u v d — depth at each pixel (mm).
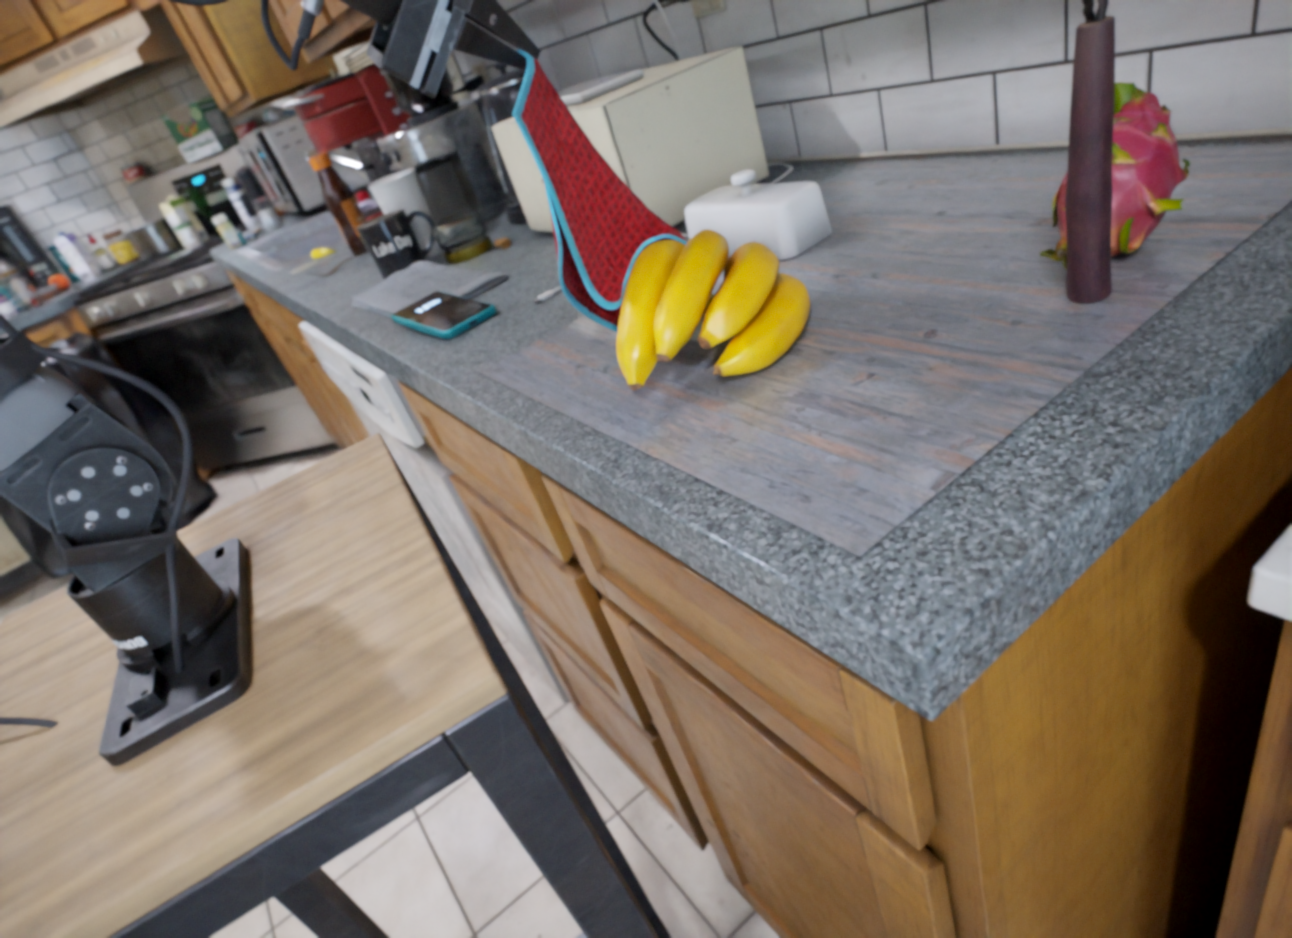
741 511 430
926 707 329
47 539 2896
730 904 1170
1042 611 359
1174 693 568
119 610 417
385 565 468
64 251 3163
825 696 441
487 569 1311
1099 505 359
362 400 1348
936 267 620
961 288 574
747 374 566
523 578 1131
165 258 3098
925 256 646
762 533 407
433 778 364
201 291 2827
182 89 3086
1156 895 739
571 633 1054
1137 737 550
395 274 1218
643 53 1222
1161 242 536
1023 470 384
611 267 633
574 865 431
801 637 394
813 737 496
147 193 3270
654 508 466
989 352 485
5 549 2933
